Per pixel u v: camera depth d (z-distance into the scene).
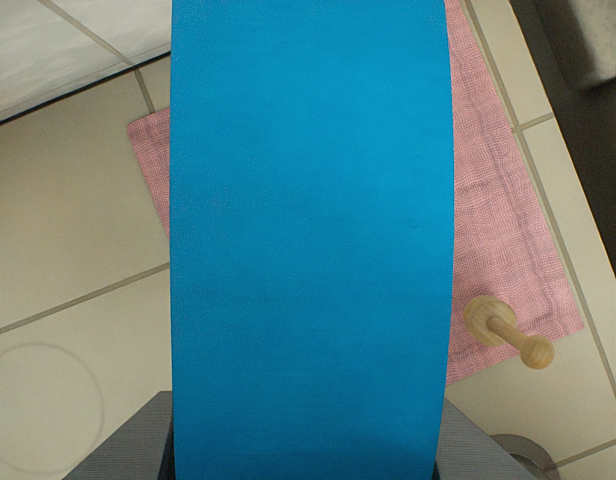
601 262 0.437
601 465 0.440
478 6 0.435
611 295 0.438
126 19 0.354
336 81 0.102
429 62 0.103
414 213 0.102
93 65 0.406
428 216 0.102
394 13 0.105
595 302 0.438
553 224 0.437
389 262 0.102
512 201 0.437
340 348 0.104
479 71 0.435
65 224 0.444
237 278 0.101
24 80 0.383
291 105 0.101
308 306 0.102
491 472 0.125
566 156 0.436
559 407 0.440
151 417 0.138
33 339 0.446
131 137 0.440
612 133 0.454
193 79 0.101
